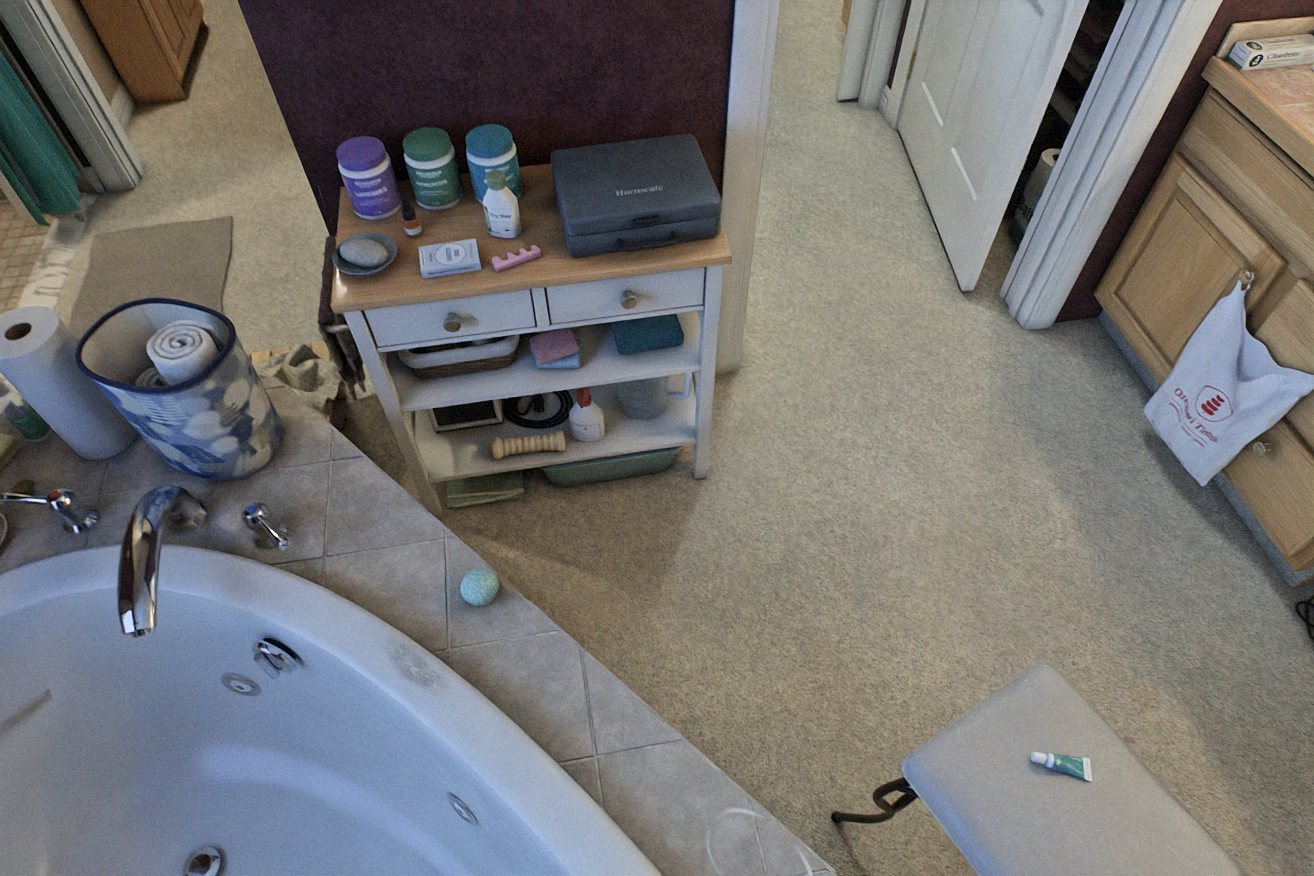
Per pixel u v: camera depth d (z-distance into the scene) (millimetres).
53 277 2567
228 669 1495
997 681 1774
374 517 1459
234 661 1468
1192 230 1939
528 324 1580
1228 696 1751
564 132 1661
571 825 1107
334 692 1404
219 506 1474
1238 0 1696
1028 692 1263
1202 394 1929
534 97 1591
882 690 1764
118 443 1535
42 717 1428
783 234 2688
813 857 1123
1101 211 2088
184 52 3207
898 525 2014
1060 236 2182
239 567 1347
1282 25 1748
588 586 1917
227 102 3191
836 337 2403
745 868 1116
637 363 1769
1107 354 2359
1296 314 1696
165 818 1545
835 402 2253
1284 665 1791
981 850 1133
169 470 1523
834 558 1959
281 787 1580
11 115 2373
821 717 1729
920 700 1750
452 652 1305
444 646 1311
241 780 1585
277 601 1310
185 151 2991
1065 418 2216
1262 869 1547
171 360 1298
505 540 1993
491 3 1439
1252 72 1752
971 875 1545
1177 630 1843
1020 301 2394
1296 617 1860
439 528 1445
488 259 1508
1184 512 2033
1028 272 2333
